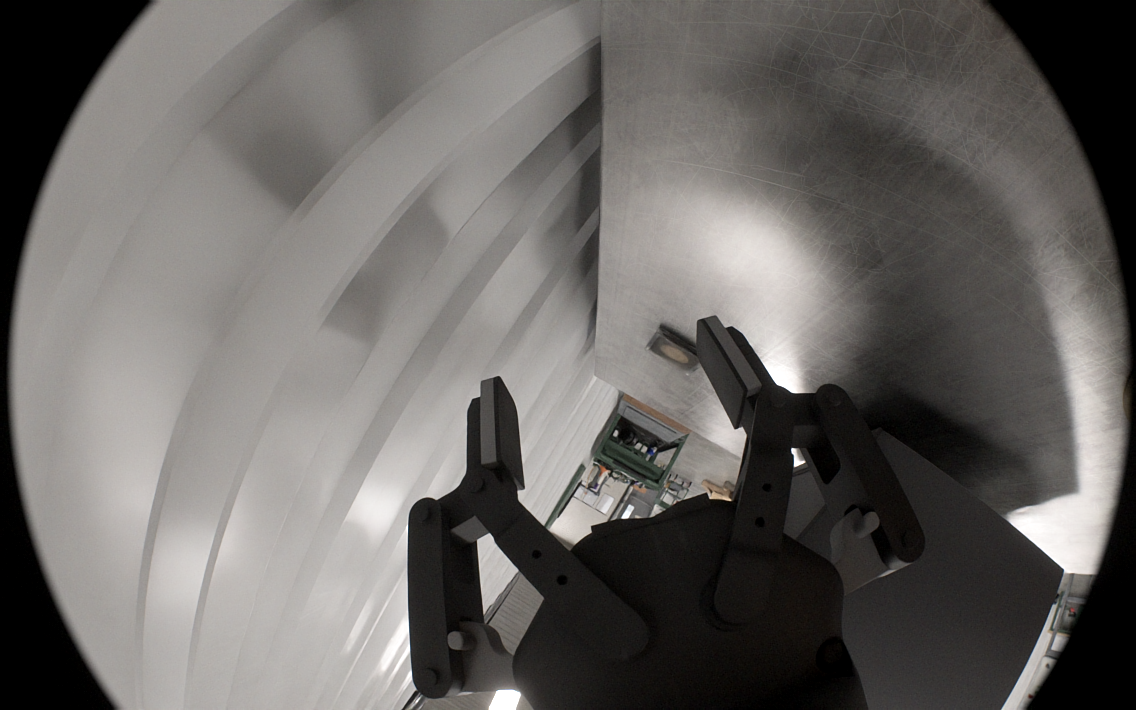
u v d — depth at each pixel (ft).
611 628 0.206
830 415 0.288
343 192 0.264
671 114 0.379
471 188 0.360
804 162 0.328
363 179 0.271
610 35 0.304
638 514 39.910
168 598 0.176
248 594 0.269
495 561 2.581
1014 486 0.413
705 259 0.616
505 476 0.364
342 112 0.222
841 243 0.392
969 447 0.478
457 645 0.234
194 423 0.211
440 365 0.595
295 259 0.251
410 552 0.298
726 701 0.167
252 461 0.243
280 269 0.245
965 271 0.264
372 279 0.303
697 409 1.403
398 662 1.395
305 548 0.457
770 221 0.448
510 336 0.860
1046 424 0.259
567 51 0.346
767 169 0.373
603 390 3.752
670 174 0.481
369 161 0.271
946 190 0.215
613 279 0.876
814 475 0.325
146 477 0.169
